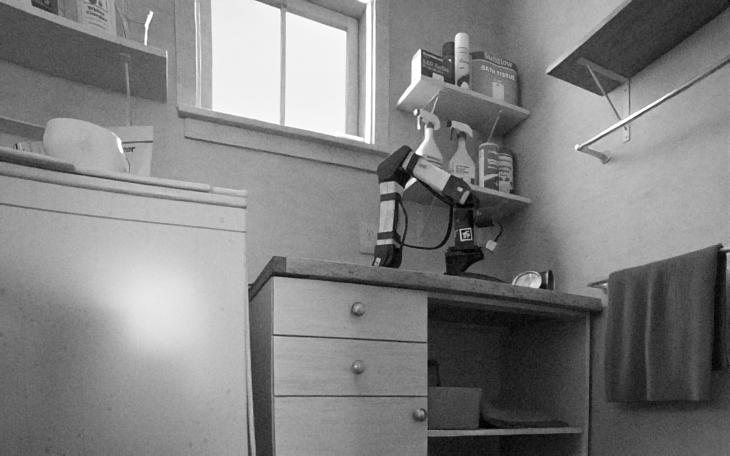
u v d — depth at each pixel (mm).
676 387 1295
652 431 1473
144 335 809
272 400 1208
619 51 1334
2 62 1281
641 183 1444
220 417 877
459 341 1971
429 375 1924
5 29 1187
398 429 1343
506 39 1956
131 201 780
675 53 1312
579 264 1695
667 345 1314
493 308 1524
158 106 1451
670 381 1307
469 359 1998
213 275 851
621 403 1572
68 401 764
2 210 703
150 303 809
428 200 1854
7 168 699
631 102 1450
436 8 1840
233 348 878
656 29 1251
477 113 1836
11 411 729
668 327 1309
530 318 1779
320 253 1727
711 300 1182
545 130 1792
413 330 1340
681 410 1382
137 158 982
